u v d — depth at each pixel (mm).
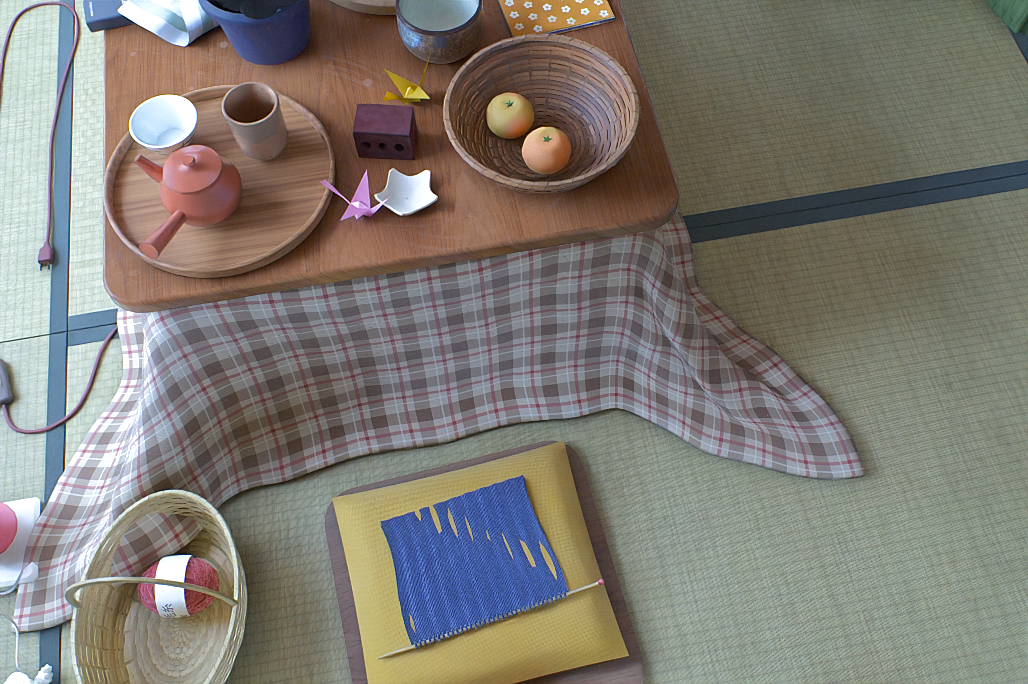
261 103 1326
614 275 1409
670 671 1420
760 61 1939
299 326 1388
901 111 1879
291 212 1305
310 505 1538
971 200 1784
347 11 1478
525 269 1361
